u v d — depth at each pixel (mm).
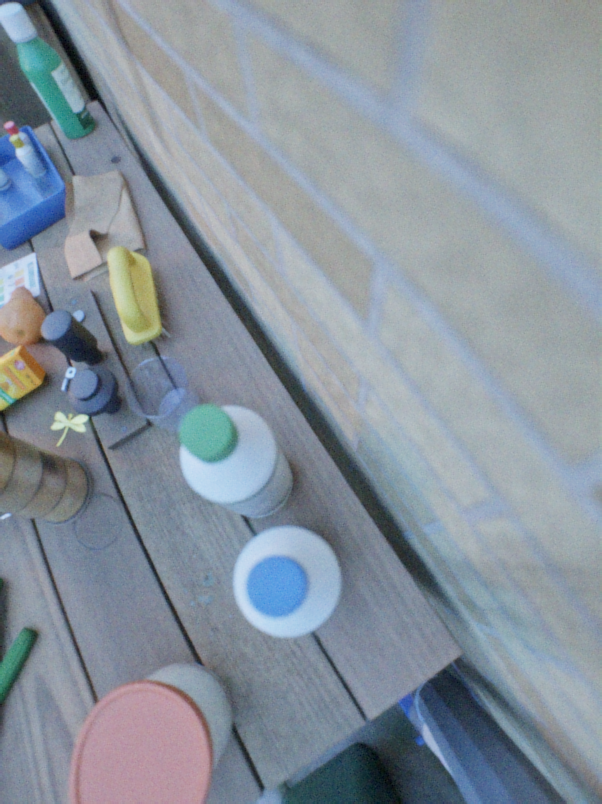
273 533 295
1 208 680
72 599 418
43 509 400
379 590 407
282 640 394
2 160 722
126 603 415
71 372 535
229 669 385
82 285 592
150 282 537
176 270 587
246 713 368
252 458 306
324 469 461
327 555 287
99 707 293
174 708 292
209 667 386
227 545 435
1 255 636
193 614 408
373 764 873
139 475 471
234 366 519
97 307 556
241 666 386
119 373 510
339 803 750
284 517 443
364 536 430
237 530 441
